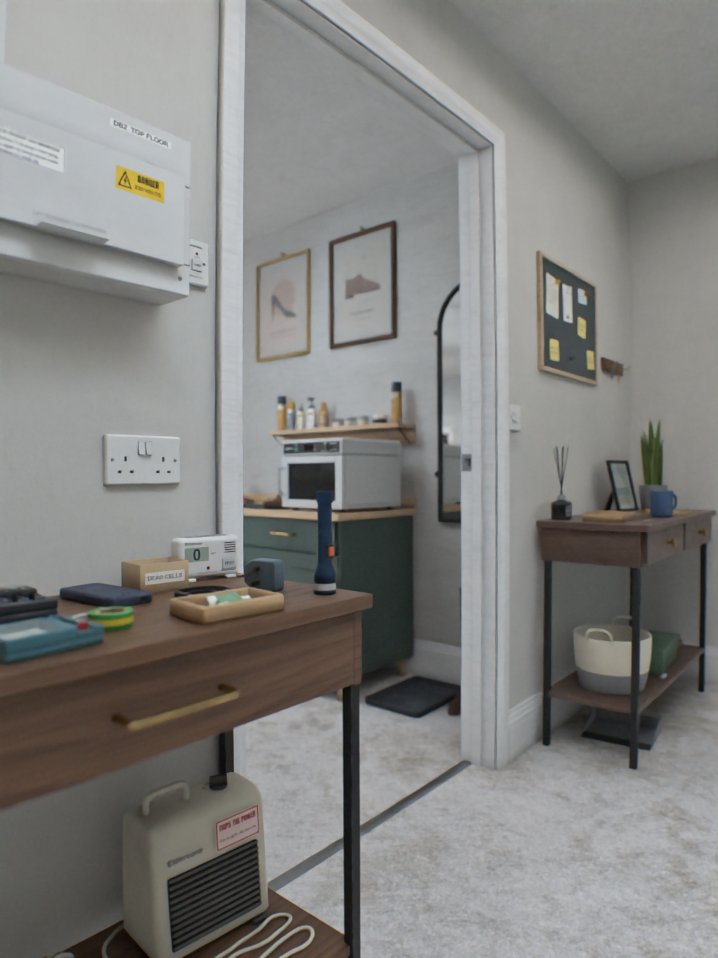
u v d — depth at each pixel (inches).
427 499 118.76
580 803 71.47
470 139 78.66
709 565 112.02
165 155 40.61
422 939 50.09
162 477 44.28
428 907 54.08
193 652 29.60
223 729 30.85
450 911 53.50
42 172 34.02
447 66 72.71
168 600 36.72
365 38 60.66
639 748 85.64
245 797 40.89
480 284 81.28
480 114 76.87
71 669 24.70
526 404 87.08
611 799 72.14
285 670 33.97
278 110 97.02
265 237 148.37
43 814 38.03
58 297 39.02
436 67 70.96
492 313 80.38
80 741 25.39
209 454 47.71
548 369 90.91
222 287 47.68
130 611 30.22
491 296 80.45
